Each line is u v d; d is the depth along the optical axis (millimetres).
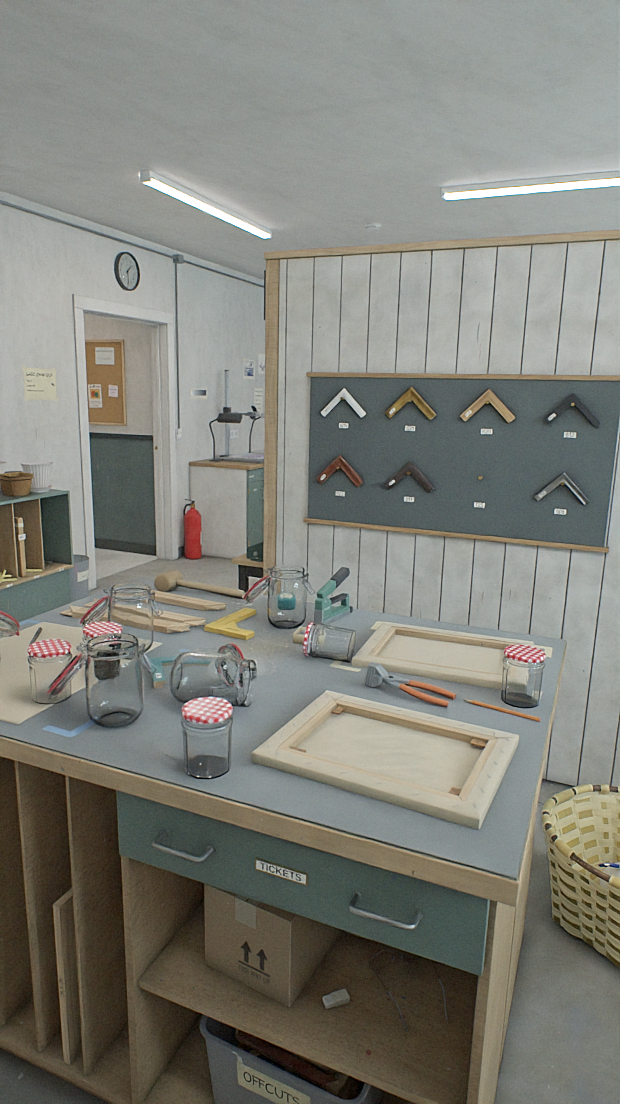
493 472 2682
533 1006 1798
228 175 3859
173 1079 1485
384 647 1773
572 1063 1646
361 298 2767
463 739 1306
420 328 2700
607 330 2447
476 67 2525
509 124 3046
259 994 1339
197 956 1425
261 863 1144
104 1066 1510
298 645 1789
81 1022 1459
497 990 1227
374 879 1065
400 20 2220
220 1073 1385
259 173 3811
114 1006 1554
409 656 1727
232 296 6906
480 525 2742
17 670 1587
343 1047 1234
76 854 1375
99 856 1444
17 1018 1620
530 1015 1772
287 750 1228
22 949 1632
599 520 2565
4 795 1527
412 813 1082
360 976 1385
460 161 3541
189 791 1137
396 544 2913
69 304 4895
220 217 4564
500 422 2635
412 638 1856
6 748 1292
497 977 1188
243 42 2383
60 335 4849
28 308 4563
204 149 3451
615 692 2680
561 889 2005
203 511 6544
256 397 7593
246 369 7319
